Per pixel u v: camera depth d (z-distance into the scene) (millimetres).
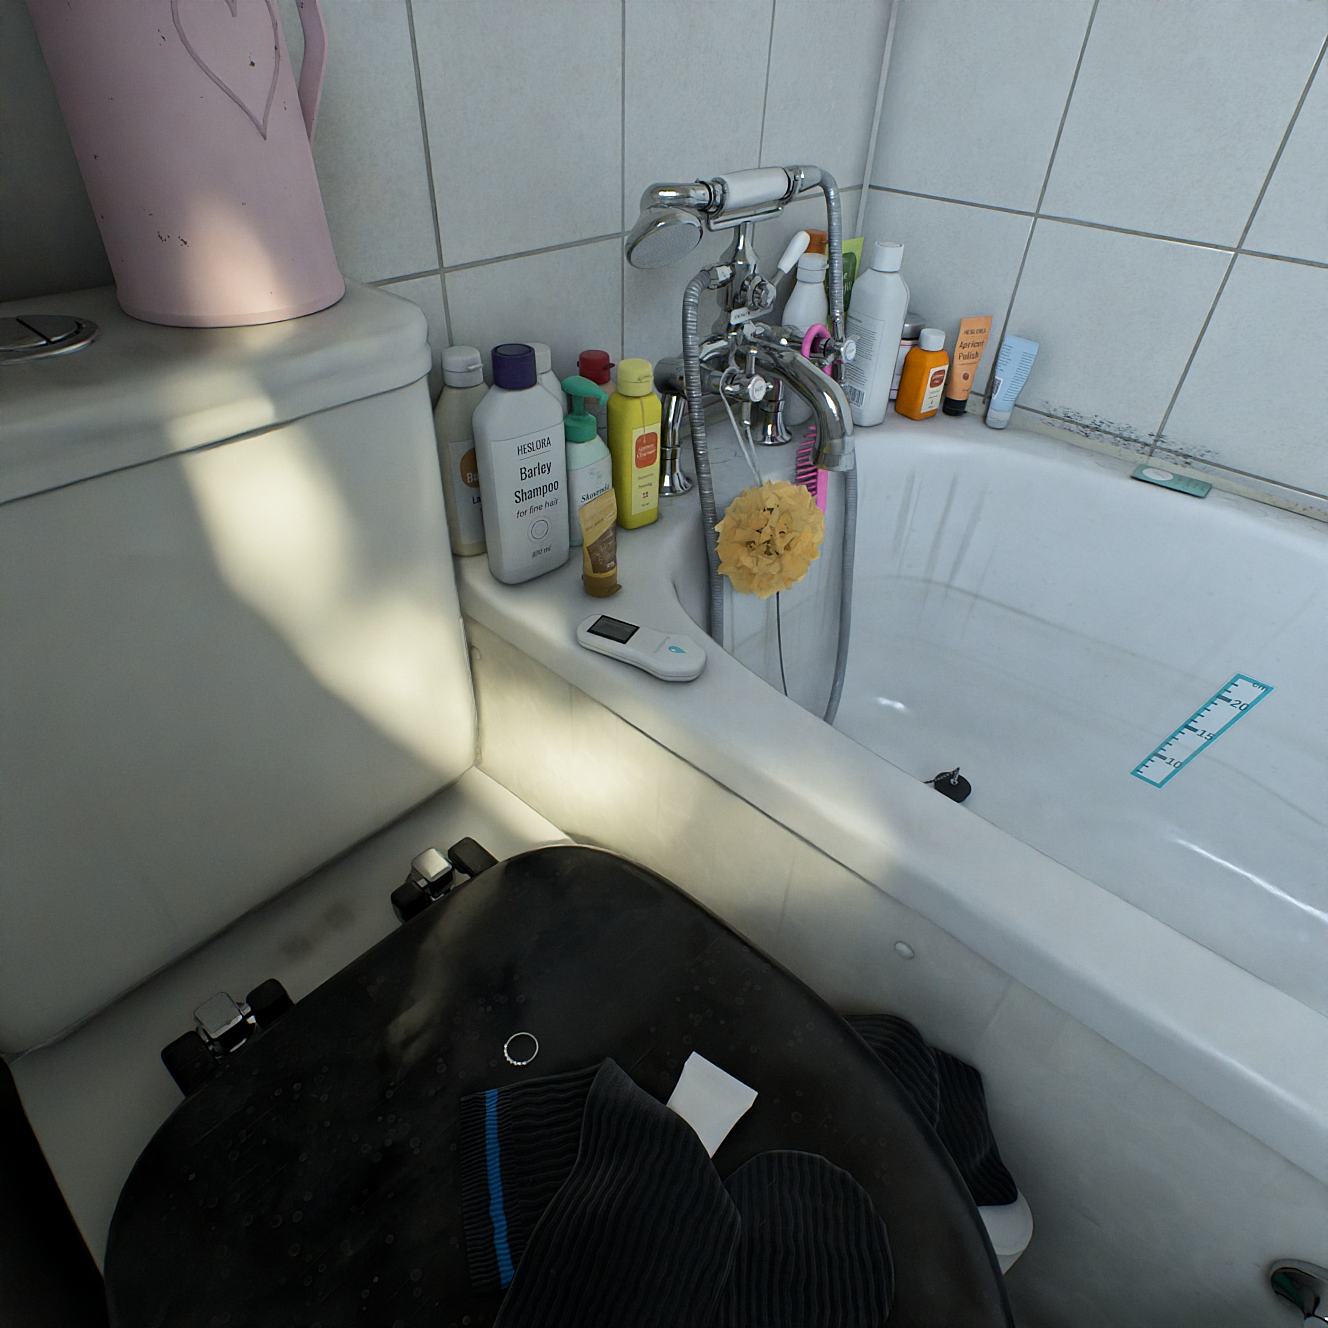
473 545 743
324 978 566
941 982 549
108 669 423
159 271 414
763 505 788
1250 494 900
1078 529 957
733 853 648
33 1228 598
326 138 554
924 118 954
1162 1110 469
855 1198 425
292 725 525
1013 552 1010
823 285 933
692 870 703
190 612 442
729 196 730
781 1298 390
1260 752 918
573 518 747
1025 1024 513
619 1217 388
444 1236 409
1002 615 1051
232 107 387
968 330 988
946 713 1145
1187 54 779
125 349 402
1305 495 871
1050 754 1077
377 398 467
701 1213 393
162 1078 511
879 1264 403
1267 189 783
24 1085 505
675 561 785
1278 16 728
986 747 1117
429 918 551
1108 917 475
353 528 493
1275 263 803
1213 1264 496
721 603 864
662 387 810
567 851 600
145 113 374
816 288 920
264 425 421
